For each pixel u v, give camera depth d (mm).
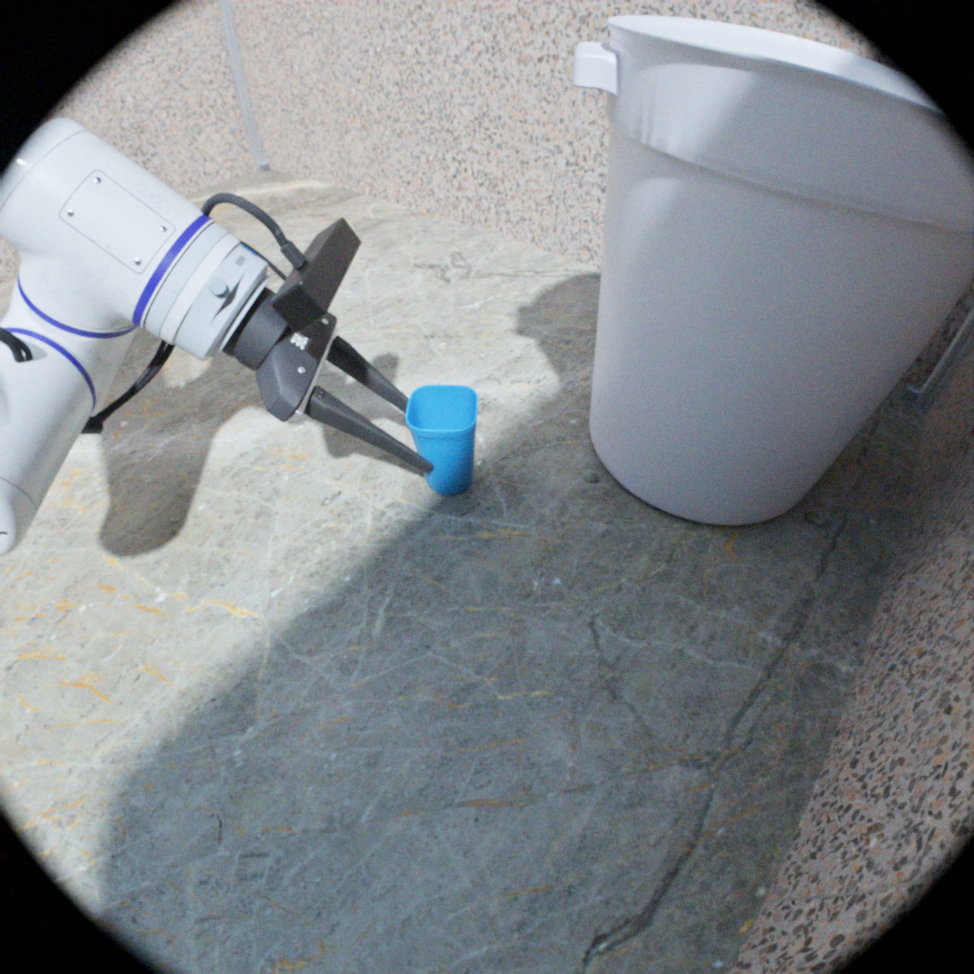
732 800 340
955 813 178
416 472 542
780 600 443
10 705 369
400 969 277
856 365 322
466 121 812
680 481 456
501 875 313
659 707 385
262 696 388
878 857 215
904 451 567
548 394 626
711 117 248
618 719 379
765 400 357
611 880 310
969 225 233
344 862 316
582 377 648
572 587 453
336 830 329
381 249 888
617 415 468
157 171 1046
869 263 262
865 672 379
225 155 1149
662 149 282
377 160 989
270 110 1085
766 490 439
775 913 273
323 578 458
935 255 253
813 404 352
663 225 316
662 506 494
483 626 429
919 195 223
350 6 786
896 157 213
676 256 321
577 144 725
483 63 726
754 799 340
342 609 438
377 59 831
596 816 336
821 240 261
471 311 750
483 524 498
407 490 526
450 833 330
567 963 280
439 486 506
